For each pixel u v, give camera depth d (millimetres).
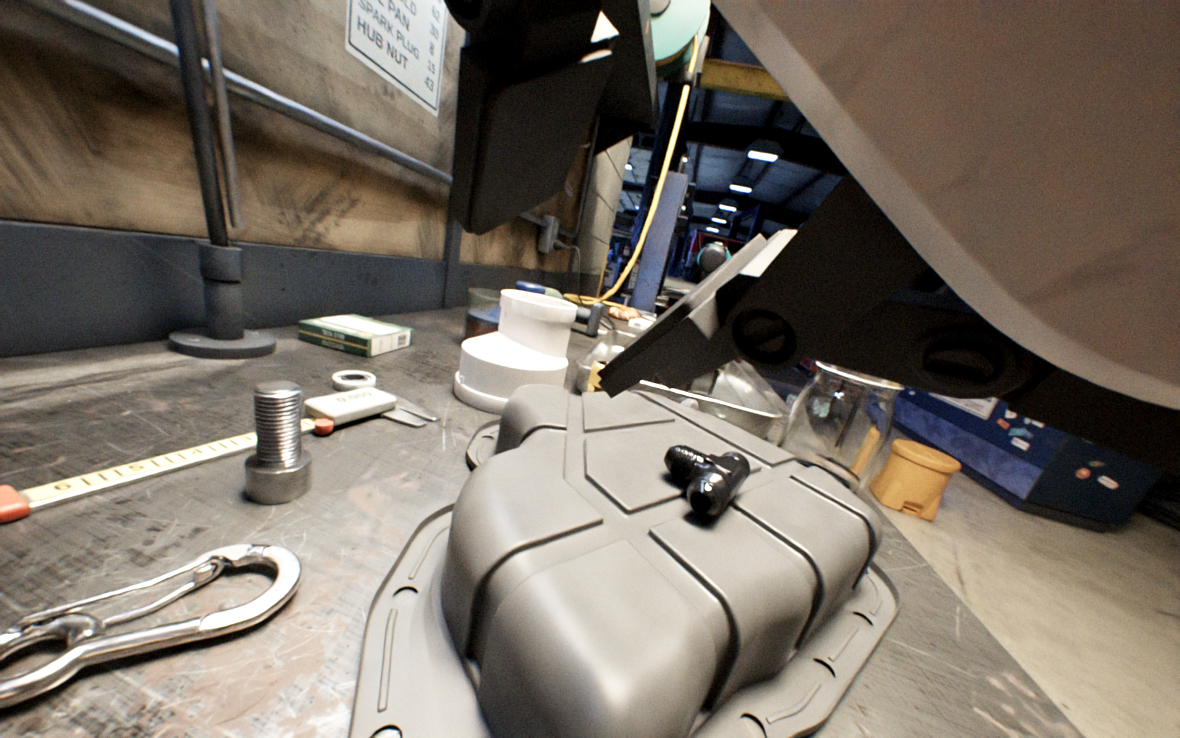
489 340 408
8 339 293
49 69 284
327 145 503
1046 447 2892
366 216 592
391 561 198
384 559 198
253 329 467
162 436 249
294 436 218
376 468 267
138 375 313
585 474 214
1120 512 2840
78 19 275
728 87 3392
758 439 324
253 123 417
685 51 1292
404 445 302
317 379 378
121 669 132
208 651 143
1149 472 2741
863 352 53
